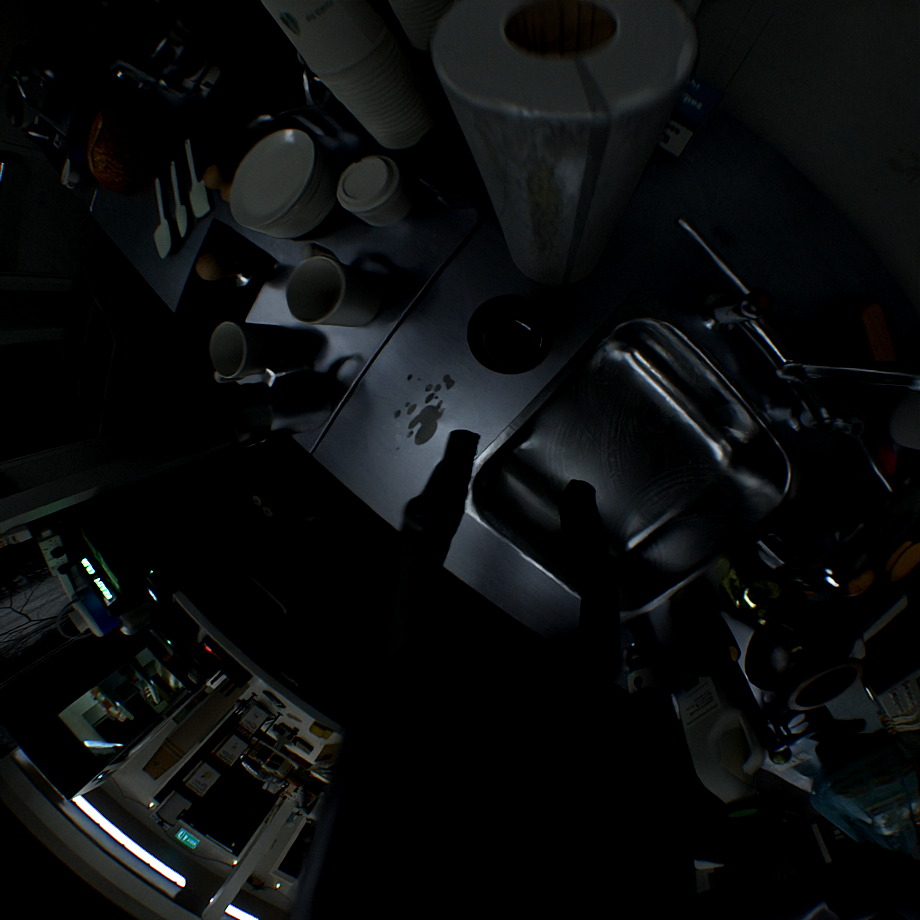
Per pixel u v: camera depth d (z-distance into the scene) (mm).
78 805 1009
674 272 279
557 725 54
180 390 1073
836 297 214
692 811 1113
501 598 461
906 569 172
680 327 294
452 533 113
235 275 400
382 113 240
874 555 83
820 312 228
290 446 1649
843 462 257
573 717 57
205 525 1253
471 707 58
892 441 222
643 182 255
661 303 294
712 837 919
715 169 220
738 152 202
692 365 332
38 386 1353
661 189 251
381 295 376
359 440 451
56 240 1091
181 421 1458
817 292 222
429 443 421
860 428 183
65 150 530
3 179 596
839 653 203
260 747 1024
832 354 235
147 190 450
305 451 1626
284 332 428
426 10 182
